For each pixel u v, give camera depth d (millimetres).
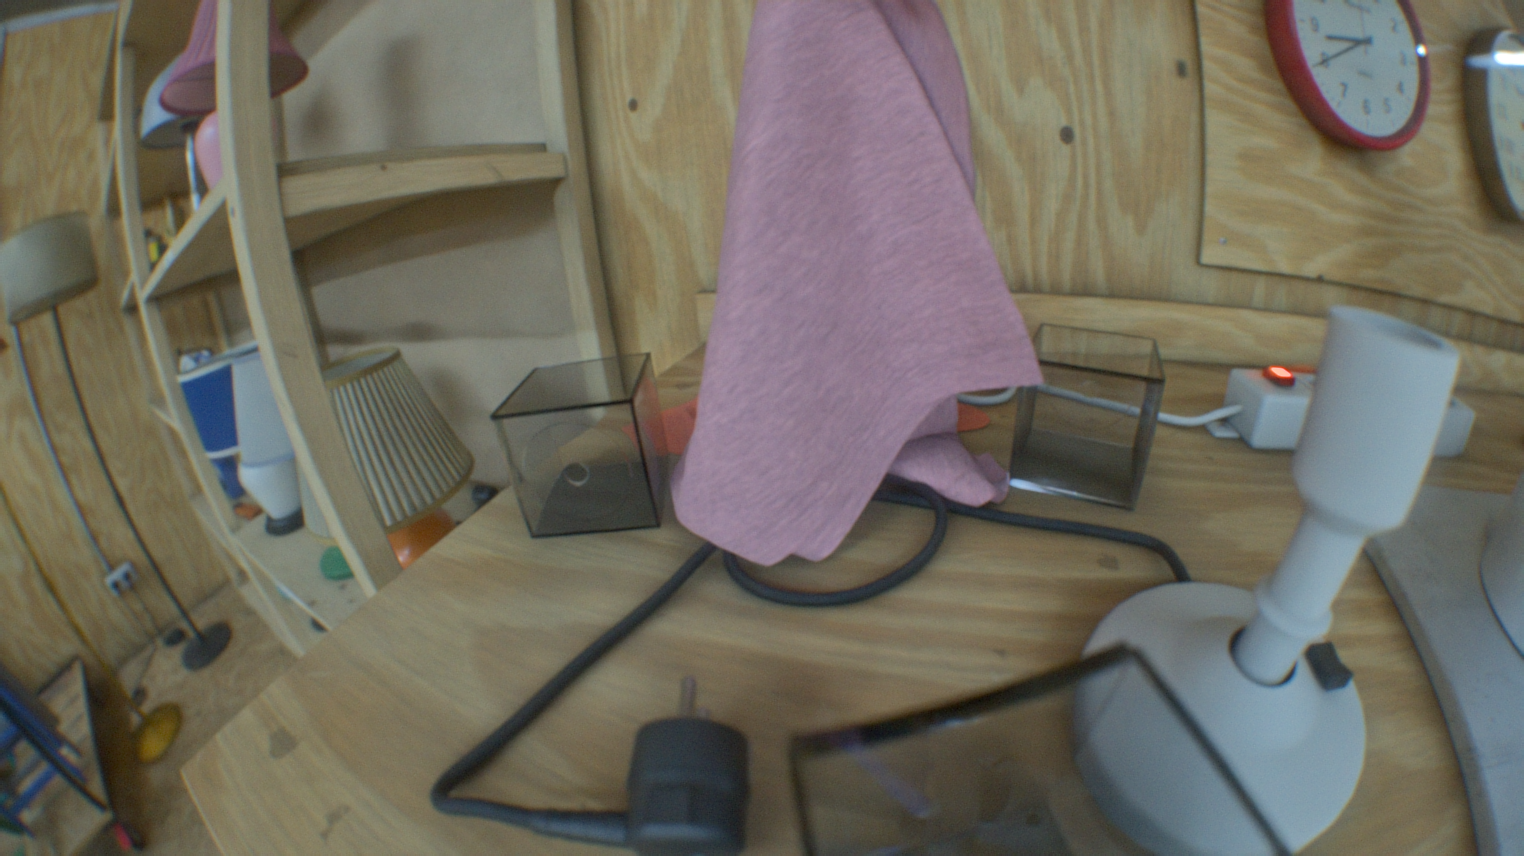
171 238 682
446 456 480
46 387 601
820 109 185
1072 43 359
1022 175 429
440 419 499
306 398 273
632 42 490
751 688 171
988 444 319
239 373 454
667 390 463
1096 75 364
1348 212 290
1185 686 113
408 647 186
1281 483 221
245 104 191
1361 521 66
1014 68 390
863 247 212
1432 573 104
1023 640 174
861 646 185
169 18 336
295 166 261
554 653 189
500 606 215
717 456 211
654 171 547
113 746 482
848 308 214
